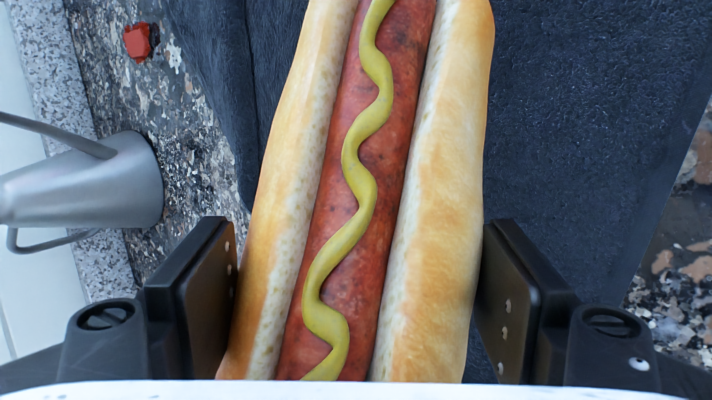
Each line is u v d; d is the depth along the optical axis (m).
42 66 0.479
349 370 0.108
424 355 0.106
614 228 0.196
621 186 0.191
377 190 0.116
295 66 0.131
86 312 0.083
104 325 0.080
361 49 0.116
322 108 0.122
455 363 0.115
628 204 0.191
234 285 0.125
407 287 0.108
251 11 0.308
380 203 0.116
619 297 0.201
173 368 0.089
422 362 0.106
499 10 0.206
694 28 0.165
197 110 0.381
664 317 0.195
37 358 0.079
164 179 0.440
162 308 0.088
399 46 0.119
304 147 0.118
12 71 0.476
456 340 0.115
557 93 0.198
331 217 0.115
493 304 0.112
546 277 0.090
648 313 0.198
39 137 0.490
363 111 0.115
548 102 0.201
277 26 0.296
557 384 0.084
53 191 0.388
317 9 0.126
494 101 0.216
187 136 0.399
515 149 0.215
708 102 0.167
